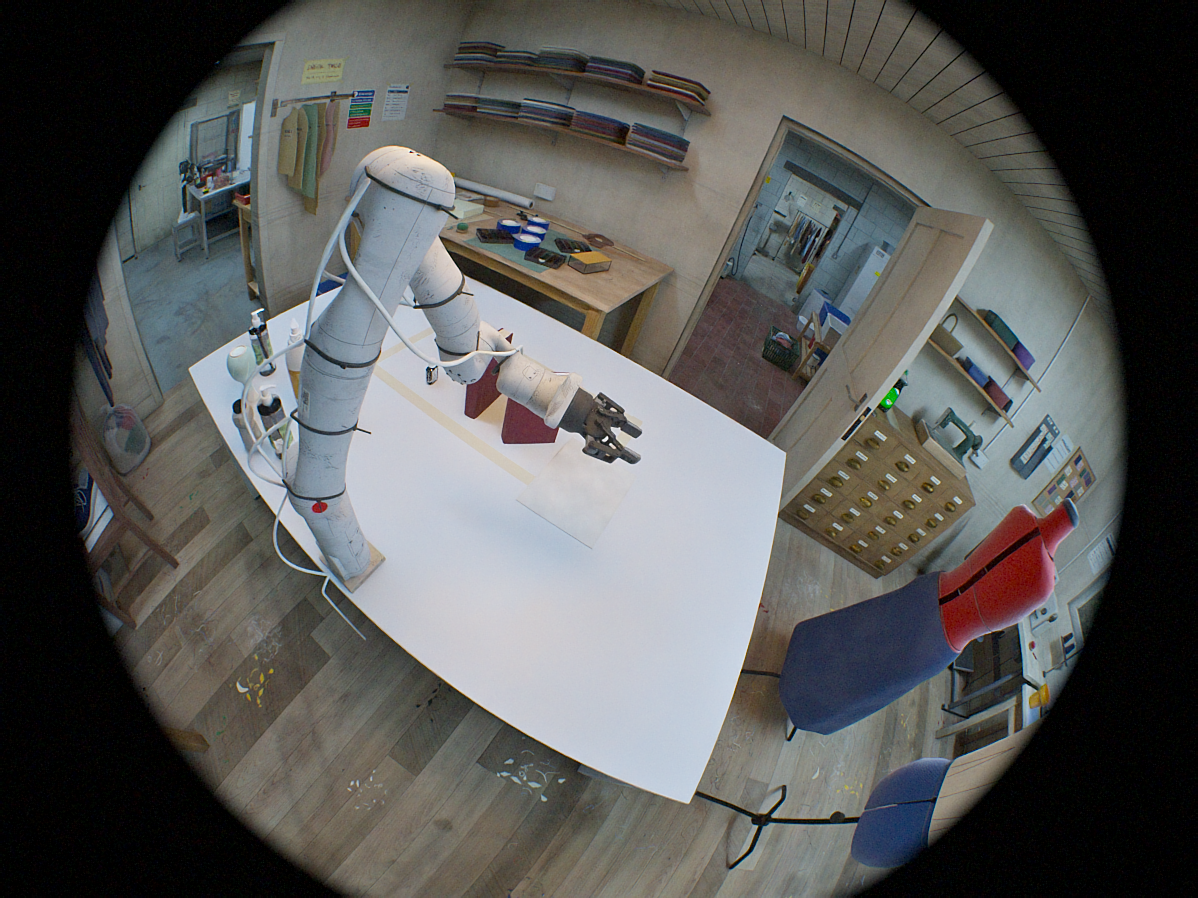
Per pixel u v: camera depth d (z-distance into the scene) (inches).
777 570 77.29
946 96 24.92
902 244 56.53
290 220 66.64
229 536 44.79
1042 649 38.70
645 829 35.21
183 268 85.87
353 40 42.66
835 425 61.39
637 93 62.53
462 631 26.28
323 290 71.06
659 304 92.57
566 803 36.77
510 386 23.49
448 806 31.81
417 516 31.82
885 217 158.58
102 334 21.73
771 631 65.92
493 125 81.80
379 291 12.69
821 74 44.31
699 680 28.35
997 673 50.22
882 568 78.82
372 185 10.07
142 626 23.69
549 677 25.74
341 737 33.30
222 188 81.31
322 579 48.62
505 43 64.72
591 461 42.53
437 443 38.04
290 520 26.60
